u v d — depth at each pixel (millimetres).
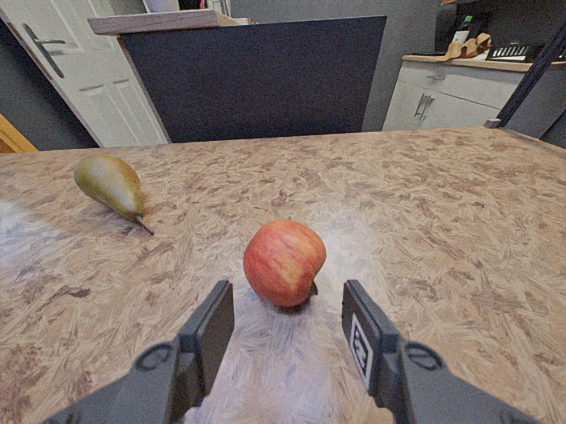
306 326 152
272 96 470
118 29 378
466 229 220
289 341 145
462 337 141
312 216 250
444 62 1254
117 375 135
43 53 1044
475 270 181
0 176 389
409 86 1635
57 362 142
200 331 65
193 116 499
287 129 528
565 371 124
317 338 146
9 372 139
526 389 119
